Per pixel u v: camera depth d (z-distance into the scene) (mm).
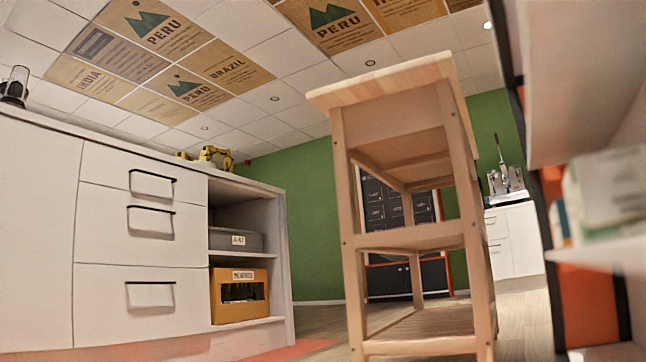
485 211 3550
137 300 1147
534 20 308
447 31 3154
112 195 1151
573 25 312
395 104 1029
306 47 3292
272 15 2808
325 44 3286
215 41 3061
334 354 1555
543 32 326
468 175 885
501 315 2053
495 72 3900
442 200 4398
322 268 5054
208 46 3117
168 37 2902
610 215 354
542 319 1662
